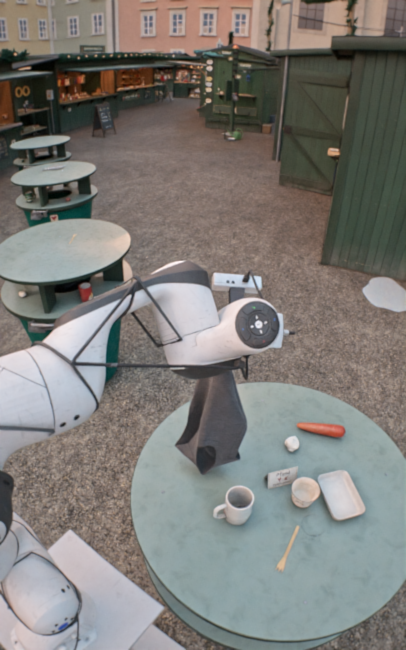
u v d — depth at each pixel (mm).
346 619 782
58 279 1981
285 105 7569
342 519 984
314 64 6897
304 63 6948
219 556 920
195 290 584
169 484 1089
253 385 1421
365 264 4183
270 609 810
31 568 568
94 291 2342
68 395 427
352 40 2852
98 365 451
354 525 985
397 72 2992
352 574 873
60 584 568
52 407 417
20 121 10449
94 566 917
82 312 483
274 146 8153
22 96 10177
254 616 797
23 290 2279
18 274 2020
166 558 911
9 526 382
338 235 4104
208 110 11309
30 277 1995
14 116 7545
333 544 943
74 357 436
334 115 5652
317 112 5734
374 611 792
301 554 923
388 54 2928
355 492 1048
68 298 2275
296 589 849
